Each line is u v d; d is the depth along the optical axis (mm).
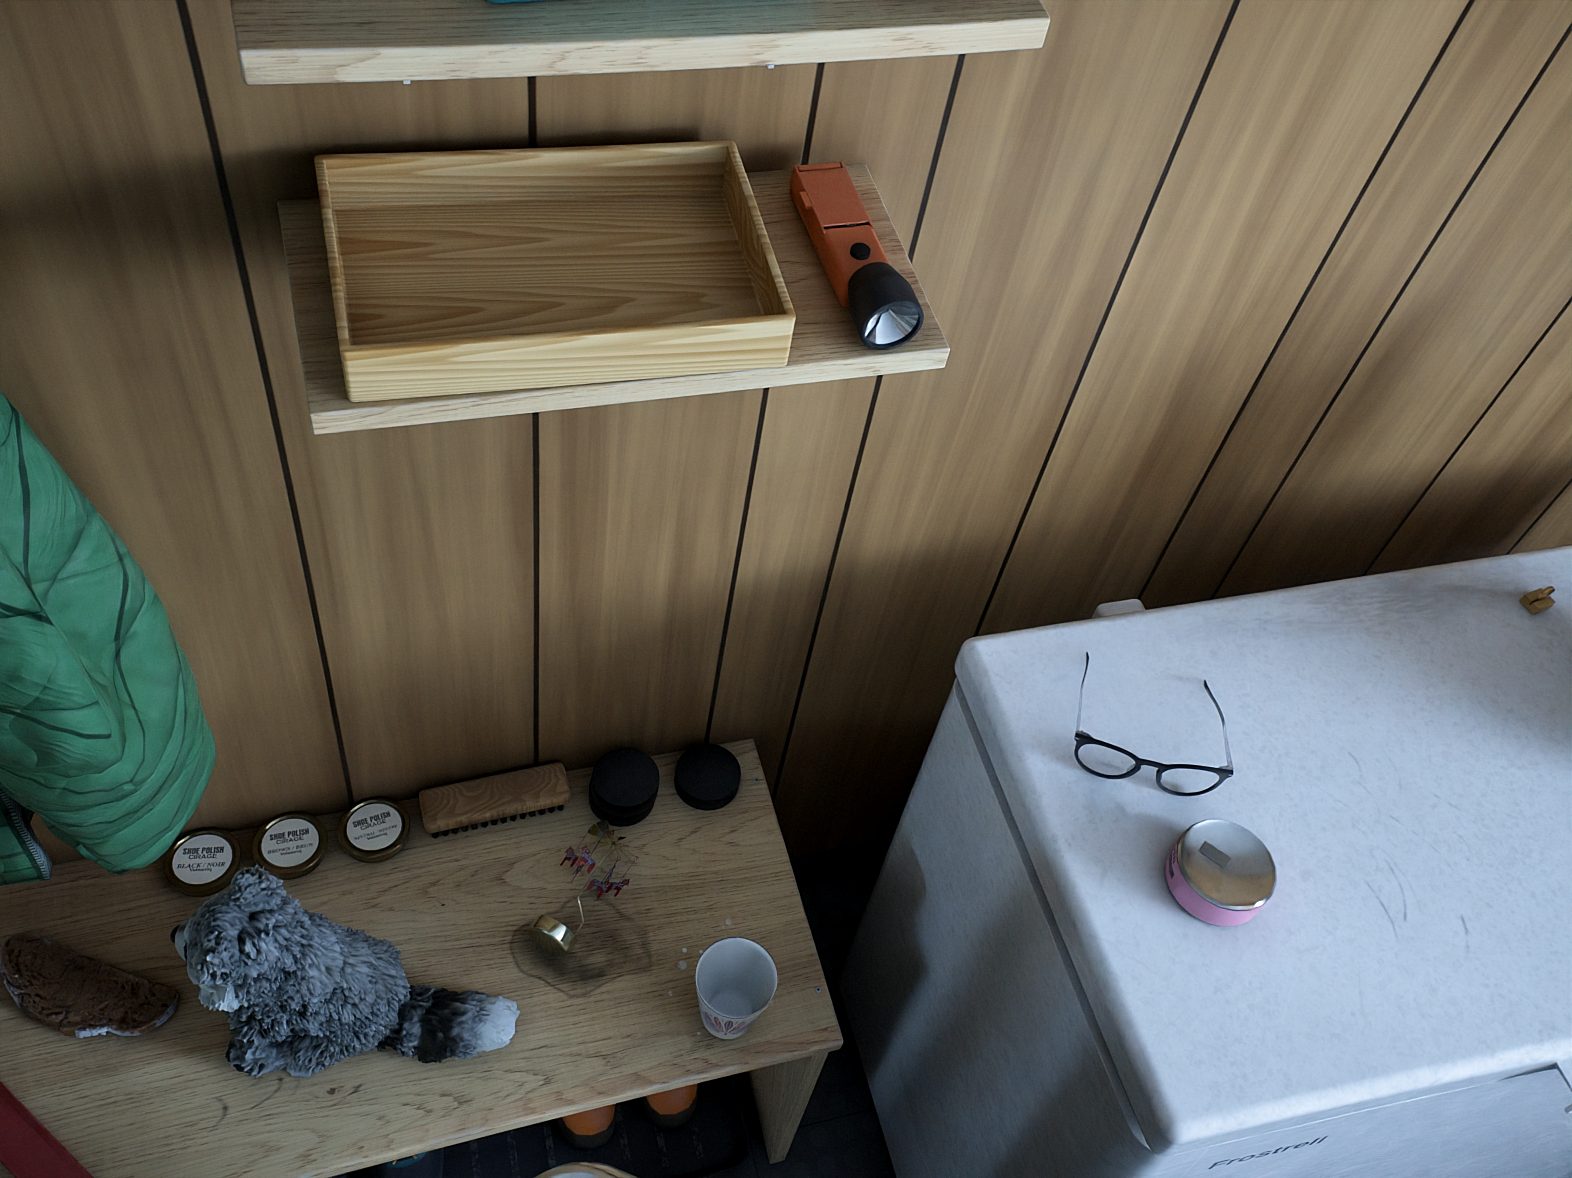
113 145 985
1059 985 1361
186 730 1198
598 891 1688
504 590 1461
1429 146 1316
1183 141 1230
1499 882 1380
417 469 1293
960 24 837
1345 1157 1457
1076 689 1444
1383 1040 1275
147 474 1218
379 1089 1537
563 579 1473
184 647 1402
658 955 1653
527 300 1013
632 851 1722
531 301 1013
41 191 999
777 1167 1981
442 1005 1541
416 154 1025
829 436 1406
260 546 1319
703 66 812
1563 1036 1301
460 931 1642
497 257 1034
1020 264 1291
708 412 1334
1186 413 1531
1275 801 1399
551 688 1622
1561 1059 1305
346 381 933
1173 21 1131
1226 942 1307
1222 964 1295
